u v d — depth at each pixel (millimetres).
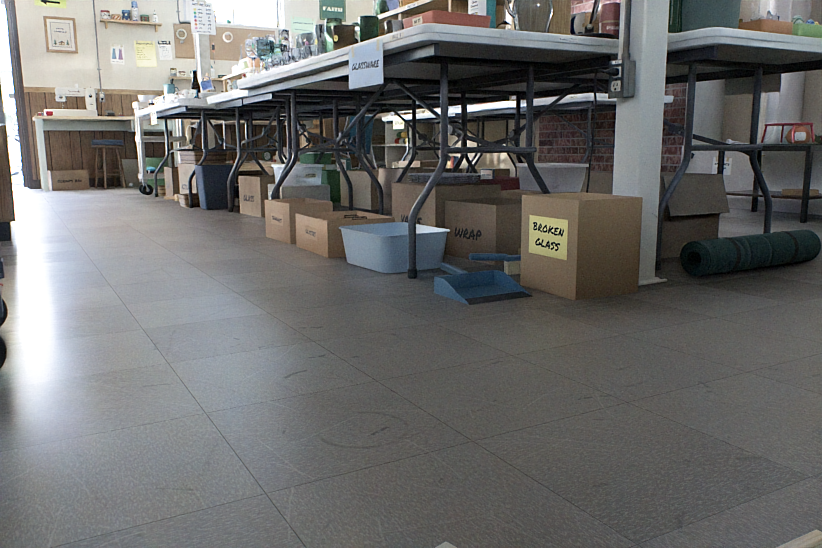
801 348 1439
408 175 4163
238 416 1104
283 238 3135
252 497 848
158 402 1168
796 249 2374
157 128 7574
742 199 4497
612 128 5521
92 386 1250
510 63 2293
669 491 852
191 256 2743
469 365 1349
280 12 8658
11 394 1213
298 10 8706
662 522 783
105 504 834
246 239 3237
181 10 8048
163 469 924
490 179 3731
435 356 1409
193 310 1829
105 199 5905
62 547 745
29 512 817
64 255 2801
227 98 4139
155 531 774
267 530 774
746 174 4431
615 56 2275
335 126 3871
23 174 7669
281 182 3374
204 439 1018
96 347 1496
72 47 7563
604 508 814
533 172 2413
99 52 7704
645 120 2039
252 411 1124
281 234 3151
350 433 1034
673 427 1045
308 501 837
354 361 1381
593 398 1167
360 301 1916
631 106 2051
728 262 2214
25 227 3827
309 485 876
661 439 1003
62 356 1433
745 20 4758
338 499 841
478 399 1168
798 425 1048
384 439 1012
